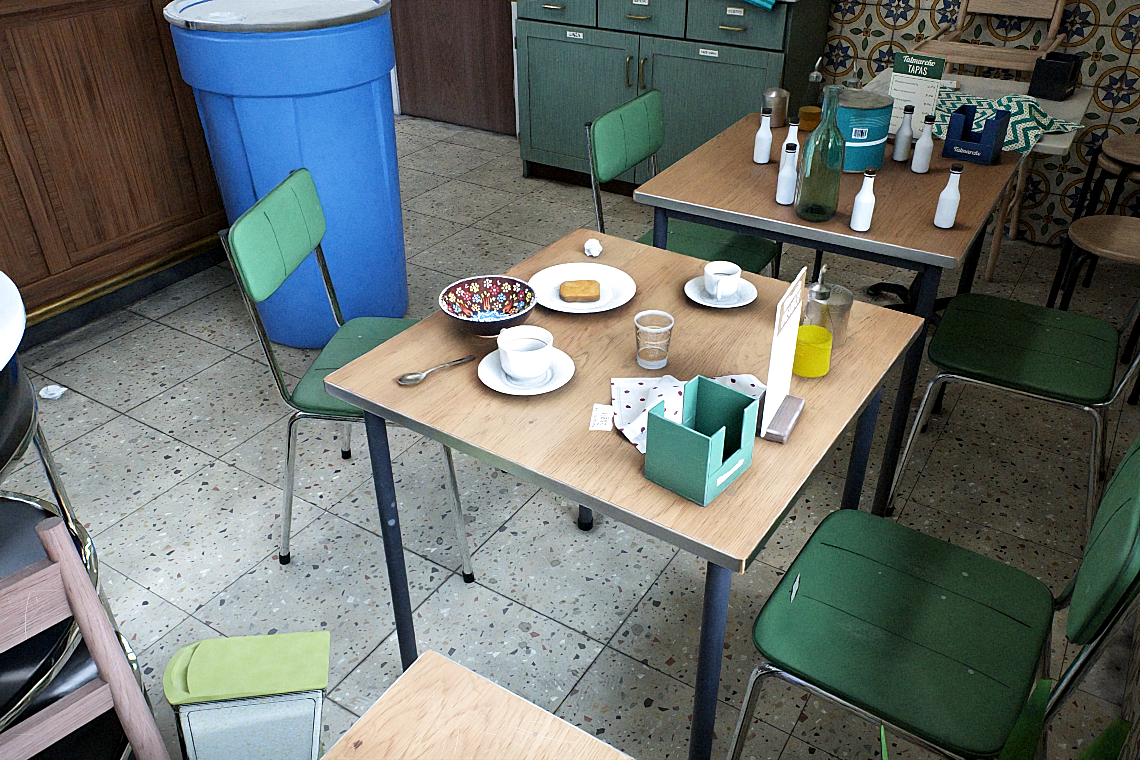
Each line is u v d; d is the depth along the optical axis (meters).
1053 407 2.632
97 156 2.927
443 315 1.552
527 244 3.608
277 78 2.420
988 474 2.374
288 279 2.769
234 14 2.504
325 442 2.504
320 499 2.301
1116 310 3.121
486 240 3.643
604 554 2.128
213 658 1.373
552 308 1.529
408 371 1.401
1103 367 1.967
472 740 0.853
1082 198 3.248
